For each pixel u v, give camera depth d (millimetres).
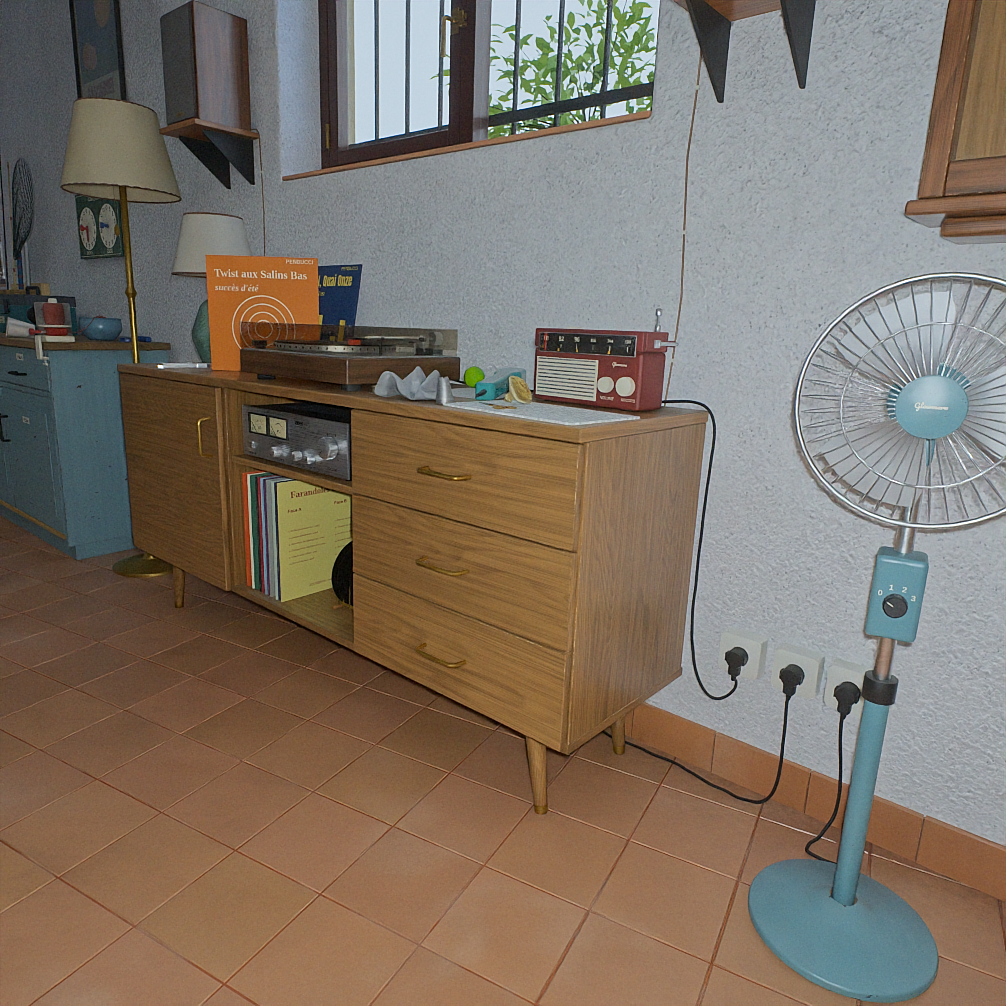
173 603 2422
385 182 1989
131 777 1506
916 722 1313
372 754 1617
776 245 1345
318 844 1333
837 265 1282
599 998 1046
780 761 1424
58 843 1312
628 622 1368
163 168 2414
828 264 1292
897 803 1357
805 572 1403
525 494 1233
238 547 1971
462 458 1317
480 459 1289
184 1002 1017
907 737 1327
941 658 1271
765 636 1476
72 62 3120
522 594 1273
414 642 1488
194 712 1761
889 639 1057
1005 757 1230
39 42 3307
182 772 1528
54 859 1273
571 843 1360
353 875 1261
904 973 1079
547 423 1179
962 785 1280
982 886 1275
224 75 2228
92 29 2935
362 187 2052
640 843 1368
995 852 1253
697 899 1236
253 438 1841
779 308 1358
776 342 1372
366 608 1577
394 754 1620
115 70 2863
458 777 1546
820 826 1432
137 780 1497
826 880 1238
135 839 1328
